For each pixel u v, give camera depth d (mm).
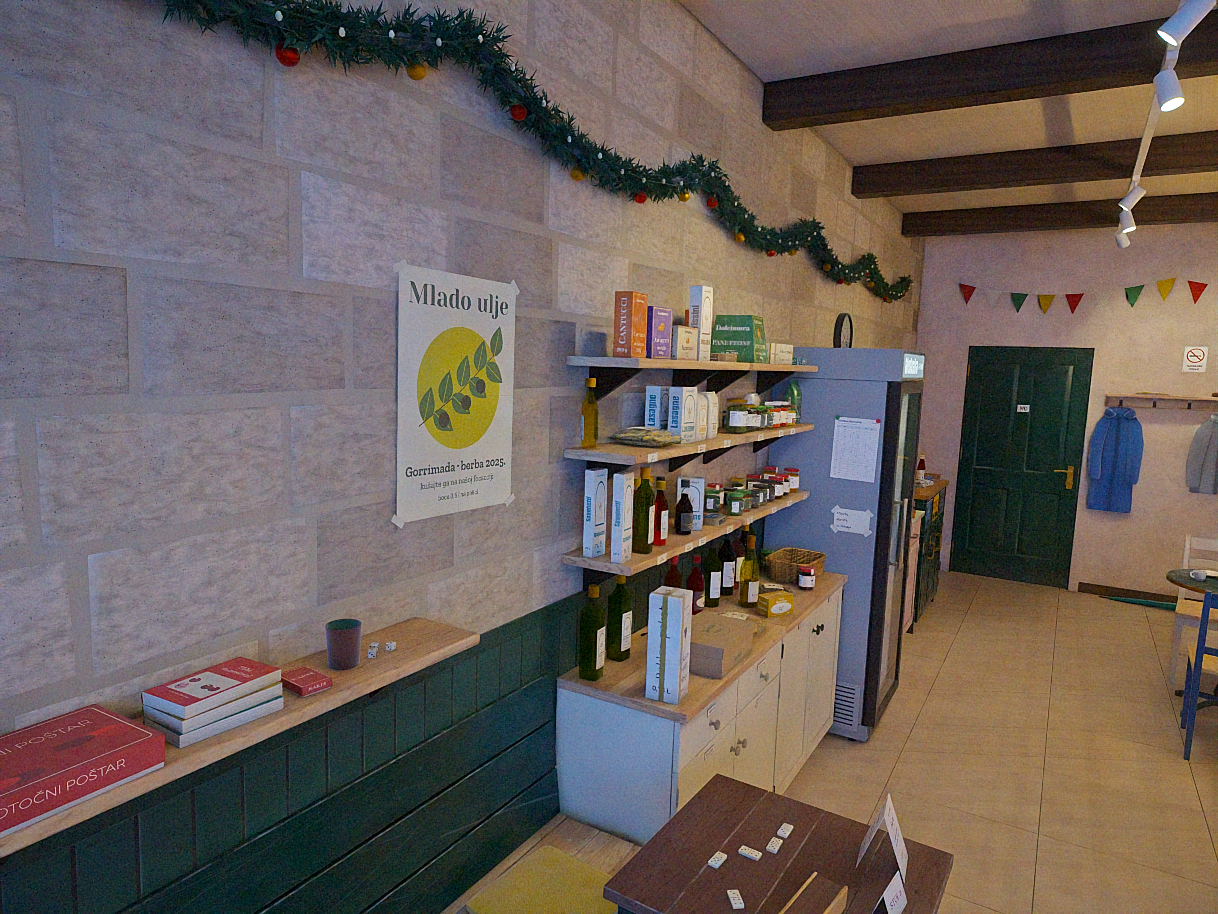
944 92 3105
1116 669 5009
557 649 2442
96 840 1292
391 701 1840
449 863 1992
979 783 3554
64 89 1154
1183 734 4131
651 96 2628
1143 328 6377
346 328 1631
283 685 1453
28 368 1145
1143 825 3276
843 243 4831
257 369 1460
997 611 6137
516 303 2107
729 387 3465
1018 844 3108
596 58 2327
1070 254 6584
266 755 1556
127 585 1294
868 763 3694
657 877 1678
